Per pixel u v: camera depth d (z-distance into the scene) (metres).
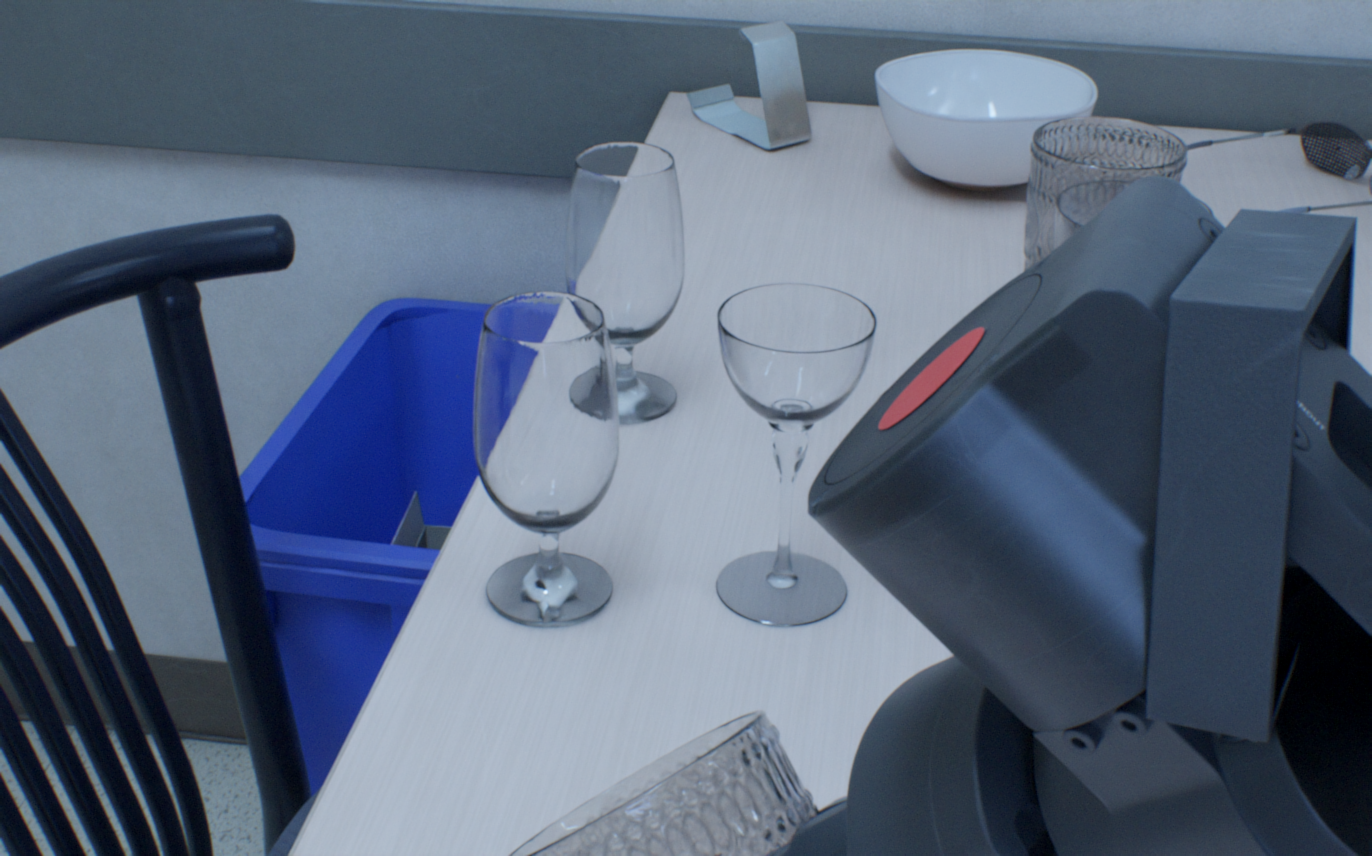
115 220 1.516
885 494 0.262
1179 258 0.259
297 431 1.295
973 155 1.145
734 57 1.353
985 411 0.255
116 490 1.656
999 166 1.152
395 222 1.479
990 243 1.124
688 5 1.354
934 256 1.104
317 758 1.269
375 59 1.395
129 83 1.435
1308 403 0.258
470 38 1.376
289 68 1.409
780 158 1.249
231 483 1.012
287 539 1.169
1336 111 1.309
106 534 1.683
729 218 1.151
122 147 1.481
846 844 0.369
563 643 0.744
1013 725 0.315
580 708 0.706
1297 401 0.237
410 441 1.538
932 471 0.258
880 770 0.336
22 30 1.426
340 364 1.389
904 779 0.327
